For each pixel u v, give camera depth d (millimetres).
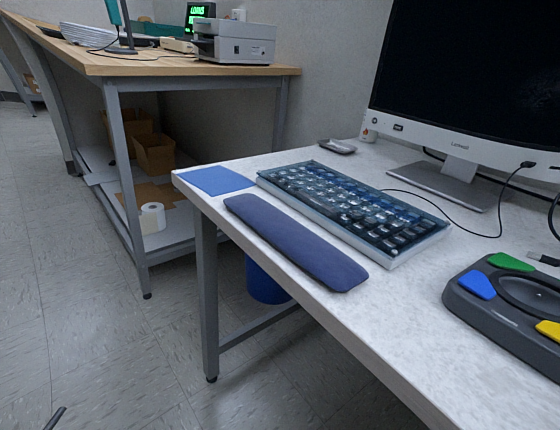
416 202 614
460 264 447
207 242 714
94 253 1522
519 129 576
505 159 598
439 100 664
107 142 2314
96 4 1951
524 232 544
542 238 531
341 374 1078
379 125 788
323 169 683
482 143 619
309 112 1226
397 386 298
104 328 1159
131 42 1115
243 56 1060
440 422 271
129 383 991
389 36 712
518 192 699
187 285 1386
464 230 533
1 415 936
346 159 803
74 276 1377
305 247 417
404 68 704
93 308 1234
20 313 1198
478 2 585
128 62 901
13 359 1054
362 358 327
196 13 1388
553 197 685
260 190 605
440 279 415
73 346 1088
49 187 2061
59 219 1749
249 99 1519
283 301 1329
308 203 534
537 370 314
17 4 1815
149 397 959
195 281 1411
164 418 913
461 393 281
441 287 401
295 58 1209
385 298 375
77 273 1394
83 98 2099
